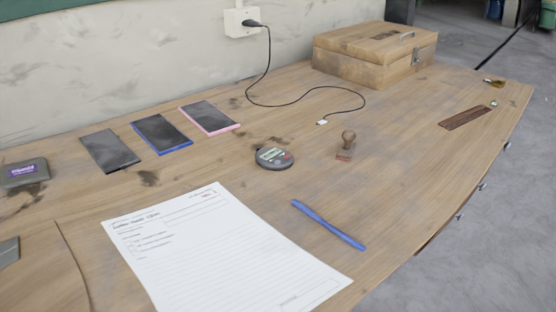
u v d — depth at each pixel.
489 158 0.525
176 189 0.489
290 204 0.459
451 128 0.641
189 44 0.822
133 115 0.727
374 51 0.815
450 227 1.004
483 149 0.557
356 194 0.475
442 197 0.443
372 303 0.700
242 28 0.861
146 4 0.714
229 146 0.616
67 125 0.666
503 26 4.068
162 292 0.274
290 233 0.398
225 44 0.895
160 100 0.816
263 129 0.677
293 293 0.283
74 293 0.261
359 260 0.335
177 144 0.607
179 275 0.306
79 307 0.249
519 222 0.931
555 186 1.082
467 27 4.013
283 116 0.729
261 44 0.980
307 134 0.655
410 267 0.831
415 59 0.904
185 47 0.817
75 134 0.632
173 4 0.758
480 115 0.682
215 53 0.883
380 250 0.350
